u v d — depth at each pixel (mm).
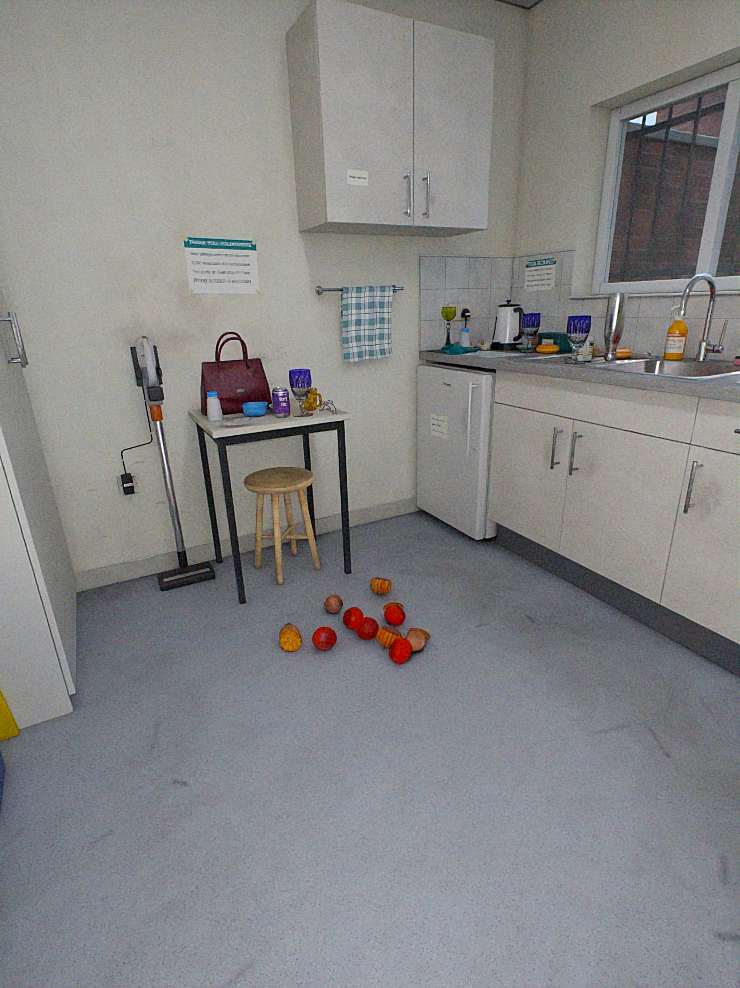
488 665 1744
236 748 1447
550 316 2692
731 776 1318
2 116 1725
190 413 2222
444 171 2187
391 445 2836
